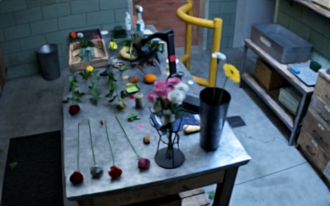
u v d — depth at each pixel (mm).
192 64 4209
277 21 3416
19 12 3455
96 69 2187
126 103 1818
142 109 1767
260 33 3052
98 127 1627
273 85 3236
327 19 2553
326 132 2258
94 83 1913
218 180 1523
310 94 2451
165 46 2523
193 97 1771
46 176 2461
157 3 6923
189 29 3354
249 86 3728
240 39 4681
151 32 2801
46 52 3583
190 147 1498
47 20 3652
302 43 2937
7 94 3593
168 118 1185
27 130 2988
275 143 2832
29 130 2989
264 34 2958
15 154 2669
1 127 3019
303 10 2886
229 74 1156
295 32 3120
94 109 1766
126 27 2837
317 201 2200
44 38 3782
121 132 1593
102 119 1686
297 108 2824
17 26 3554
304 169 2520
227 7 4295
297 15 3011
